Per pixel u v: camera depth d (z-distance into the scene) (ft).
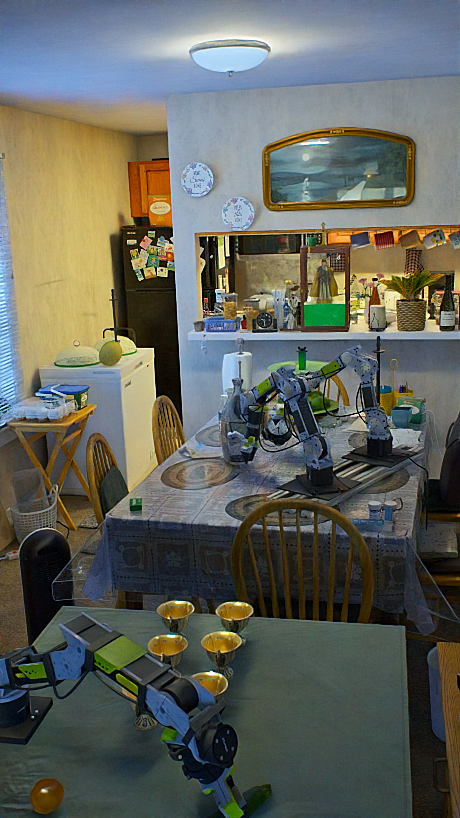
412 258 22.807
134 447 17.652
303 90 14.528
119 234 22.262
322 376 10.882
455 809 4.518
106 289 21.316
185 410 16.428
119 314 22.337
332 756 5.237
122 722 5.659
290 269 23.655
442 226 14.635
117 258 22.125
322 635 6.686
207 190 15.195
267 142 14.863
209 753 4.257
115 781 5.084
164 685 4.615
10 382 16.222
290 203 14.972
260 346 15.806
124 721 5.669
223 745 4.311
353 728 5.504
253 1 8.278
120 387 16.766
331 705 5.761
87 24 9.042
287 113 14.674
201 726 4.300
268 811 4.788
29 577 10.348
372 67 12.759
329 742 5.372
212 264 21.020
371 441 10.891
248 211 15.160
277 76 13.303
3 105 15.674
